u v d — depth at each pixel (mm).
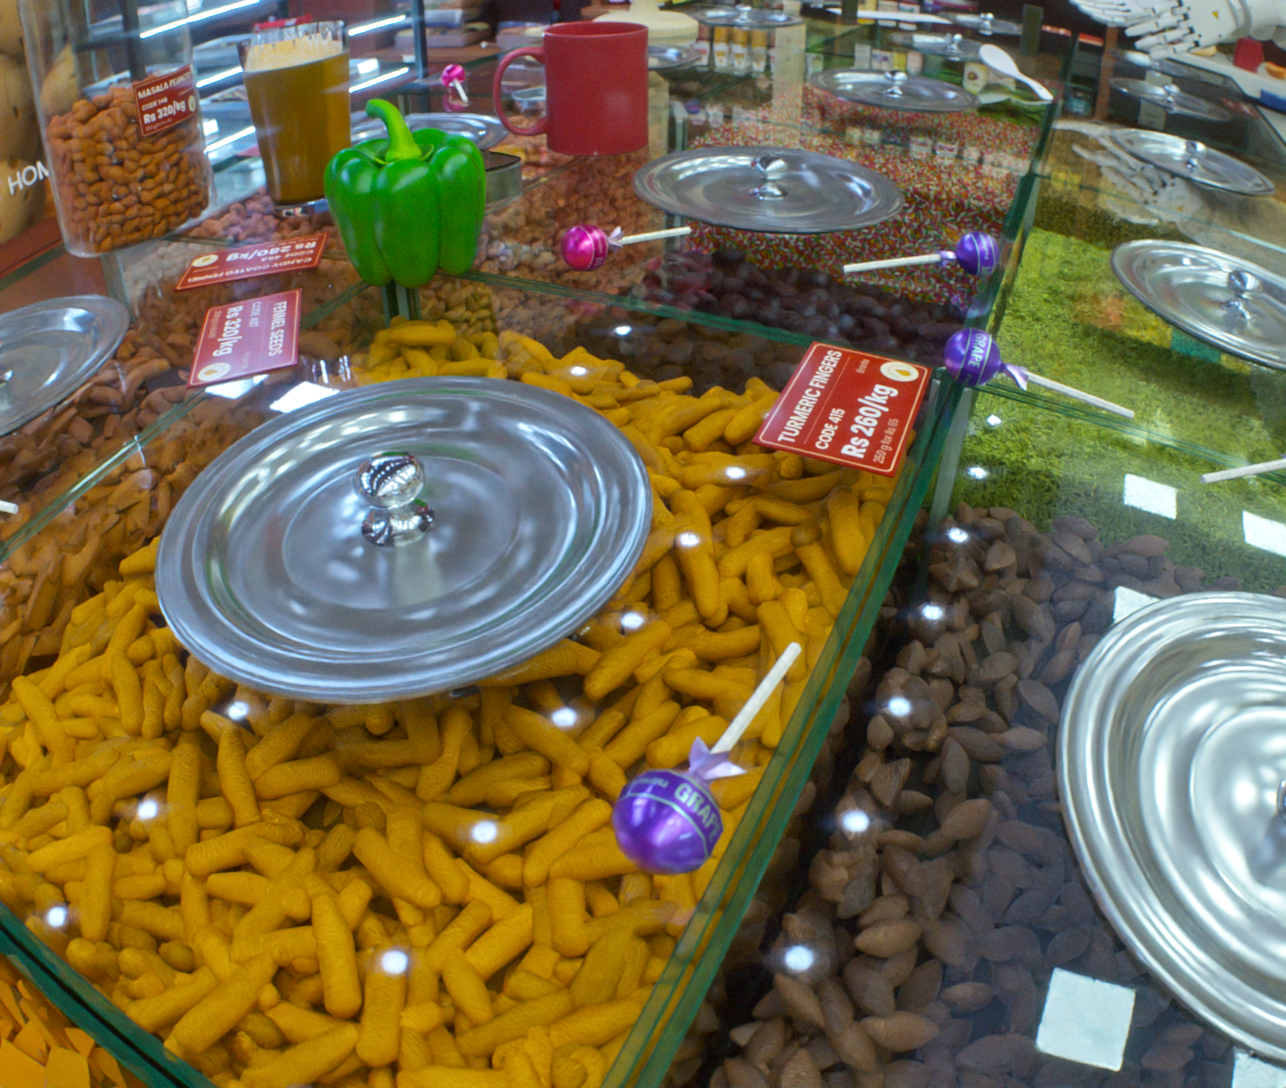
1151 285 550
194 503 345
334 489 366
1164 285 552
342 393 403
